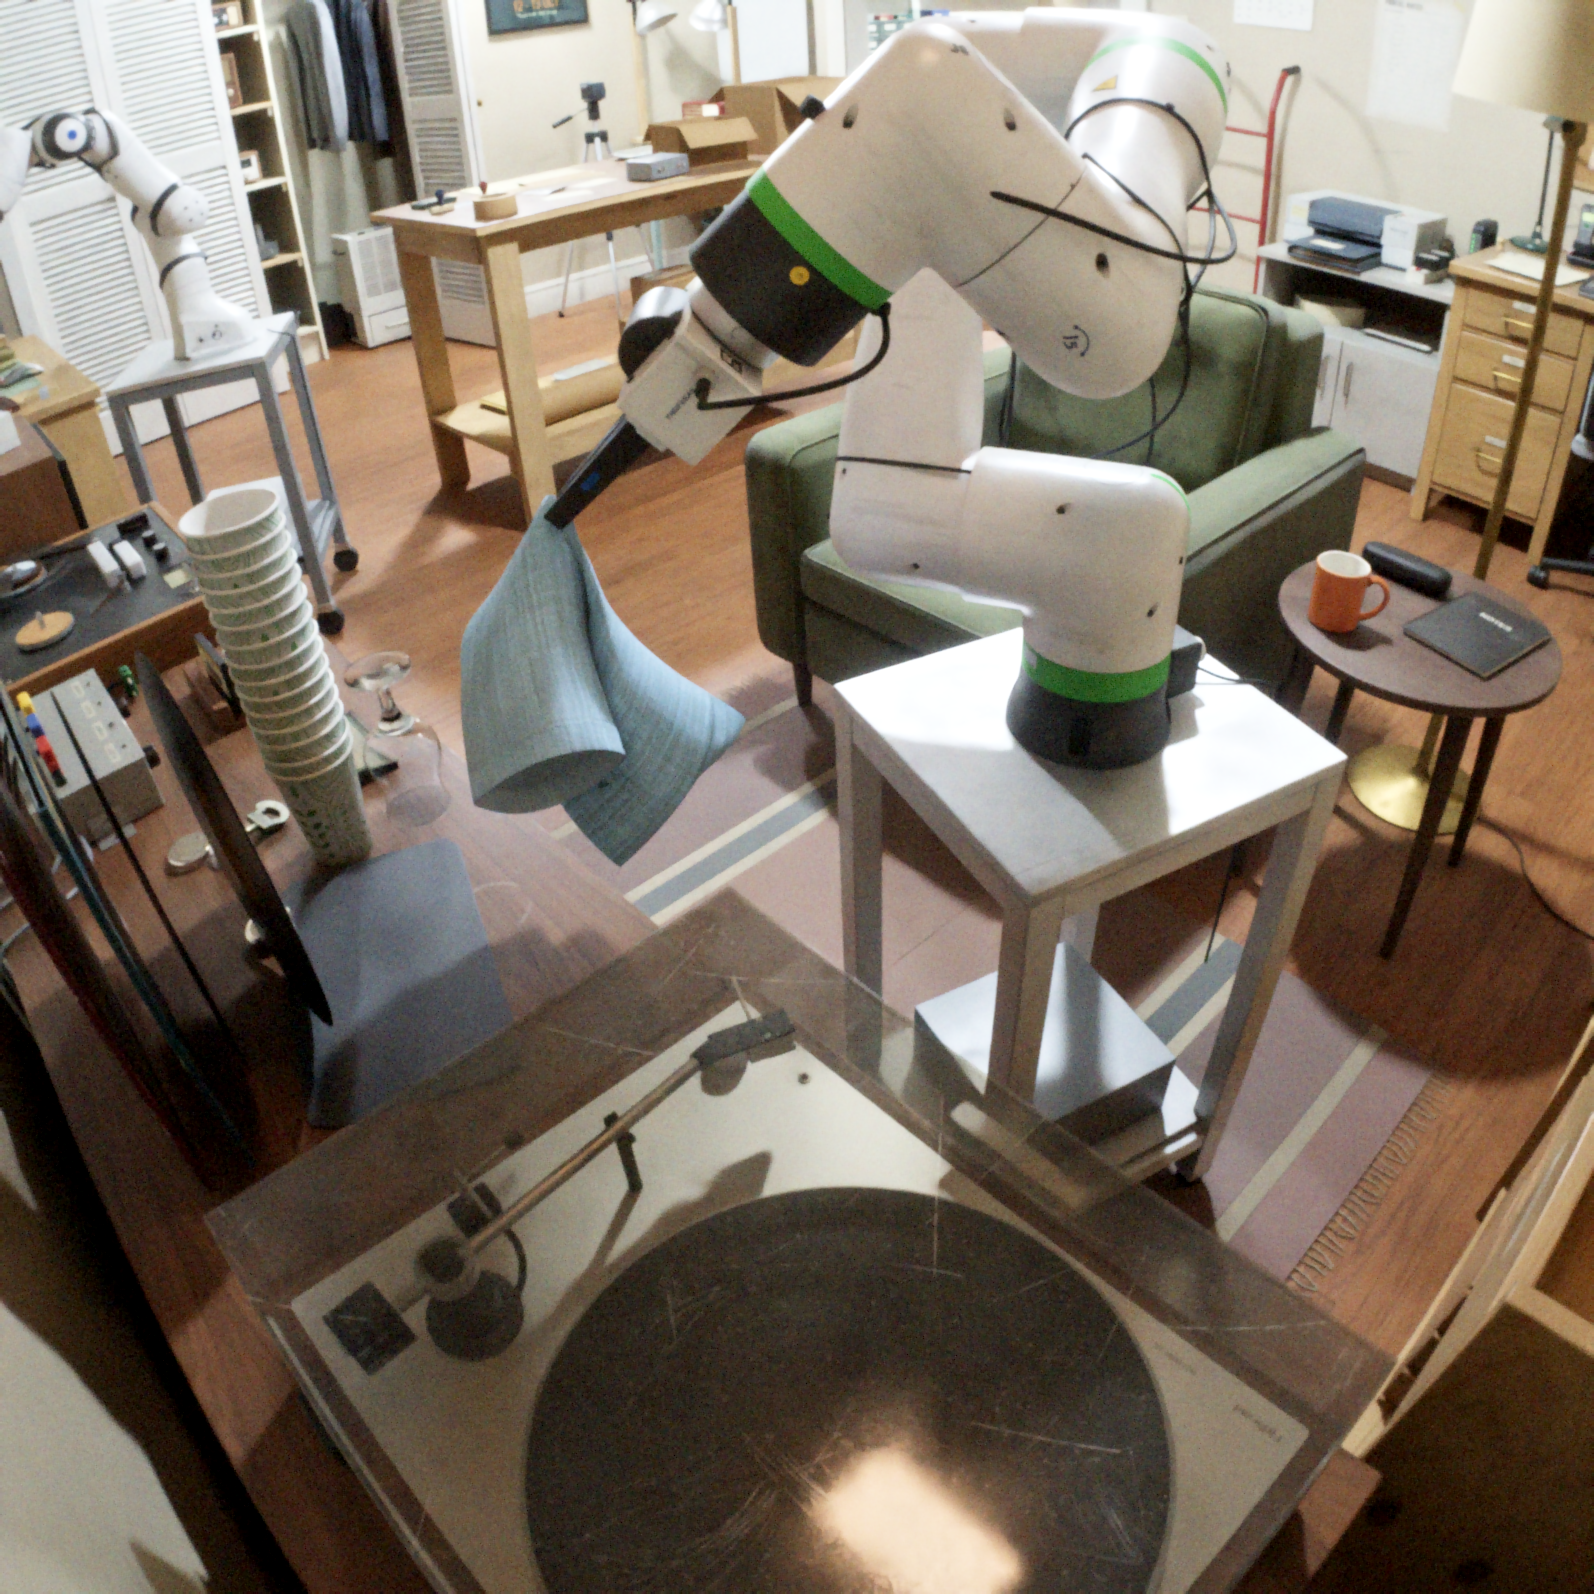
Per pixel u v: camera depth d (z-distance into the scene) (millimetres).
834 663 2126
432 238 2758
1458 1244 1316
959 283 598
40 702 1114
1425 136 2946
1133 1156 1318
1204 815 953
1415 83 2878
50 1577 349
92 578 1392
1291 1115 1507
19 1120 856
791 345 612
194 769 724
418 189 4360
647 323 617
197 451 3923
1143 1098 1325
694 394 615
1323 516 1870
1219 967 1738
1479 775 1751
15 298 3394
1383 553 1695
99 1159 727
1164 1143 1340
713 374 604
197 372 2258
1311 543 1882
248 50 3971
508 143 4473
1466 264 2505
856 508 970
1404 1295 1271
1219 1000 1686
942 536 945
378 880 954
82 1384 575
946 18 886
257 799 1059
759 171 585
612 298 5104
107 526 1532
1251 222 3540
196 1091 779
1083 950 1542
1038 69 846
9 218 3248
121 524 1492
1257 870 1913
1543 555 2749
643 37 4633
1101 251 563
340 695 1198
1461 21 2670
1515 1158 1258
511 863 971
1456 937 1750
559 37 4374
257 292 4091
